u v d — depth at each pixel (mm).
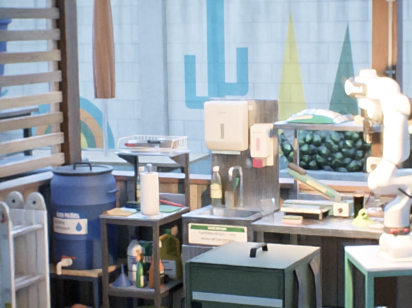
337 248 6161
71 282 6840
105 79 9470
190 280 4324
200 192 6439
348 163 10248
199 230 5966
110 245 6386
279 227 5563
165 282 6257
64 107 6717
